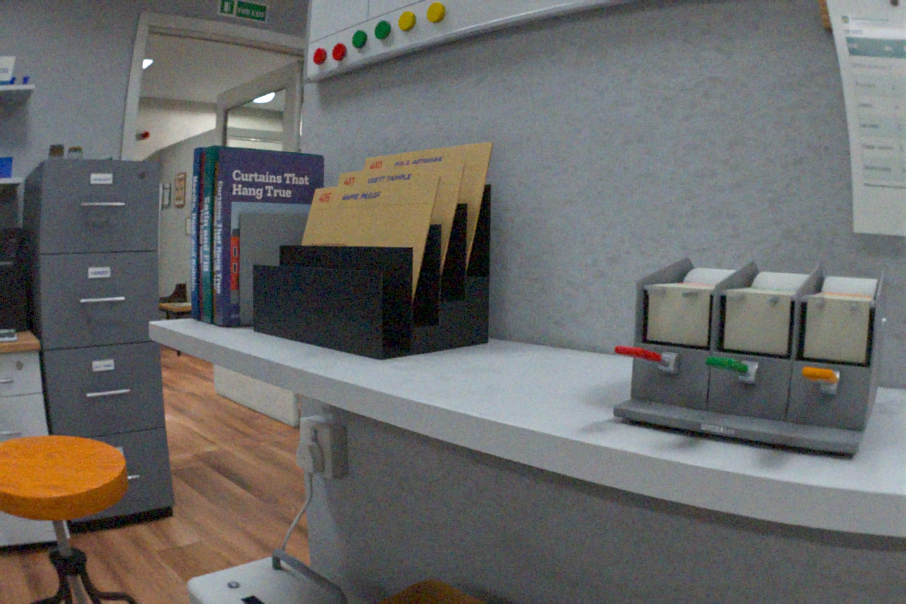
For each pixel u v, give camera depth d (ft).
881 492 0.771
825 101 1.591
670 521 2.040
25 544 5.170
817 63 1.588
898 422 1.119
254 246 2.719
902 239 1.446
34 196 6.010
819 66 1.585
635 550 2.136
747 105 1.789
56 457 3.287
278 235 2.806
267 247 2.769
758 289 1.290
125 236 6.389
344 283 2.120
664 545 2.053
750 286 1.413
